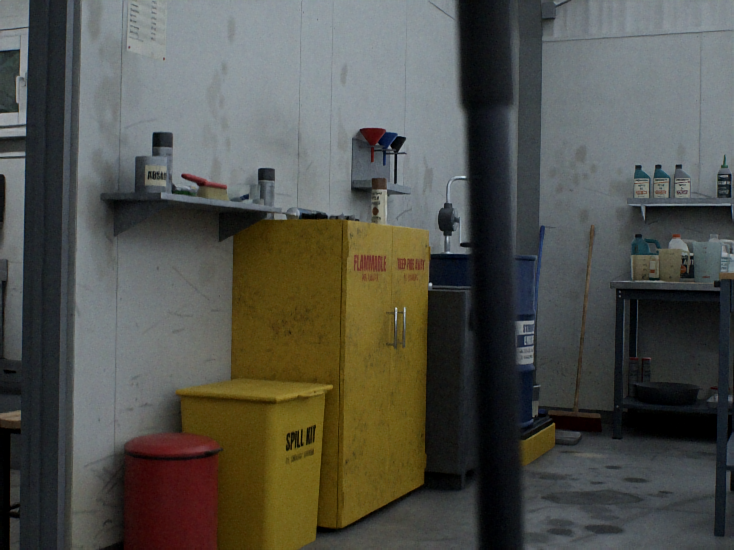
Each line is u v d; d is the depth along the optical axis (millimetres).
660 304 6411
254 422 3309
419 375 4371
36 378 2986
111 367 3185
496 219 637
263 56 4031
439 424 4452
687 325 6347
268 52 4067
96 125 3095
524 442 5074
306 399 3489
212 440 3198
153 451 3056
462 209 6371
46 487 2985
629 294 5913
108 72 3142
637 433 6163
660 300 6411
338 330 3675
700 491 4539
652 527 3883
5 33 5144
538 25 6694
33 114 3010
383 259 3978
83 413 3064
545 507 4191
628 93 6494
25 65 5064
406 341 4222
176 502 3056
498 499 634
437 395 4456
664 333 6401
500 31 638
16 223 5114
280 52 4159
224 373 3806
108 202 3156
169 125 3449
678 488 4597
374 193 4277
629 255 6487
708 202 6086
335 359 3679
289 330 3752
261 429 3300
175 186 3352
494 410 635
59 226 2970
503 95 638
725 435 3756
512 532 635
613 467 5075
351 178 4823
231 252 3837
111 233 3173
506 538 633
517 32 6775
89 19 3053
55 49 2980
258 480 3310
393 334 4088
